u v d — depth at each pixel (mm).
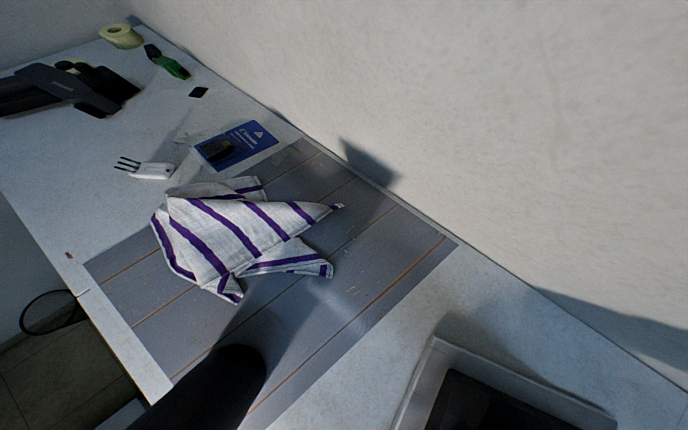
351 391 165
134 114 274
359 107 129
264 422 155
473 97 74
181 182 236
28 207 223
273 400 160
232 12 132
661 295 96
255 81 220
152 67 311
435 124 98
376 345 177
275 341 175
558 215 96
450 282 198
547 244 121
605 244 92
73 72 267
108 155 248
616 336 168
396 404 162
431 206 193
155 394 164
